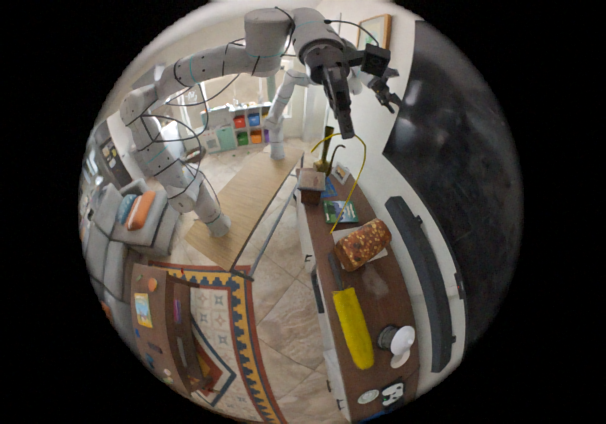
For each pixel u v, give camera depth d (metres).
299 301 0.892
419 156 0.315
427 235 0.379
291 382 0.401
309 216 0.639
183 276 0.856
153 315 0.276
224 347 0.543
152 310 0.295
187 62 0.100
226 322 0.699
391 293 0.410
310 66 0.137
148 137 0.166
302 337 0.701
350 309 0.330
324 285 0.446
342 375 0.199
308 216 0.639
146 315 0.233
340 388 0.210
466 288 0.118
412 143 0.330
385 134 0.545
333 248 0.543
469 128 0.102
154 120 0.164
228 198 0.863
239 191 0.909
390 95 0.344
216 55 0.124
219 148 2.144
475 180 0.128
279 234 1.258
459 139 0.149
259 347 0.609
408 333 0.210
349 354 0.264
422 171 0.316
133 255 0.620
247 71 0.209
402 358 0.187
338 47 0.115
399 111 0.335
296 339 0.688
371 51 0.093
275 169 1.085
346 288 0.438
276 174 1.044
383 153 0.494
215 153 2.202
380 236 0.451
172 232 1.018
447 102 0.134
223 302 0.804
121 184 1.226
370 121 0.628
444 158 0.221
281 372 0.471
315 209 0.668
